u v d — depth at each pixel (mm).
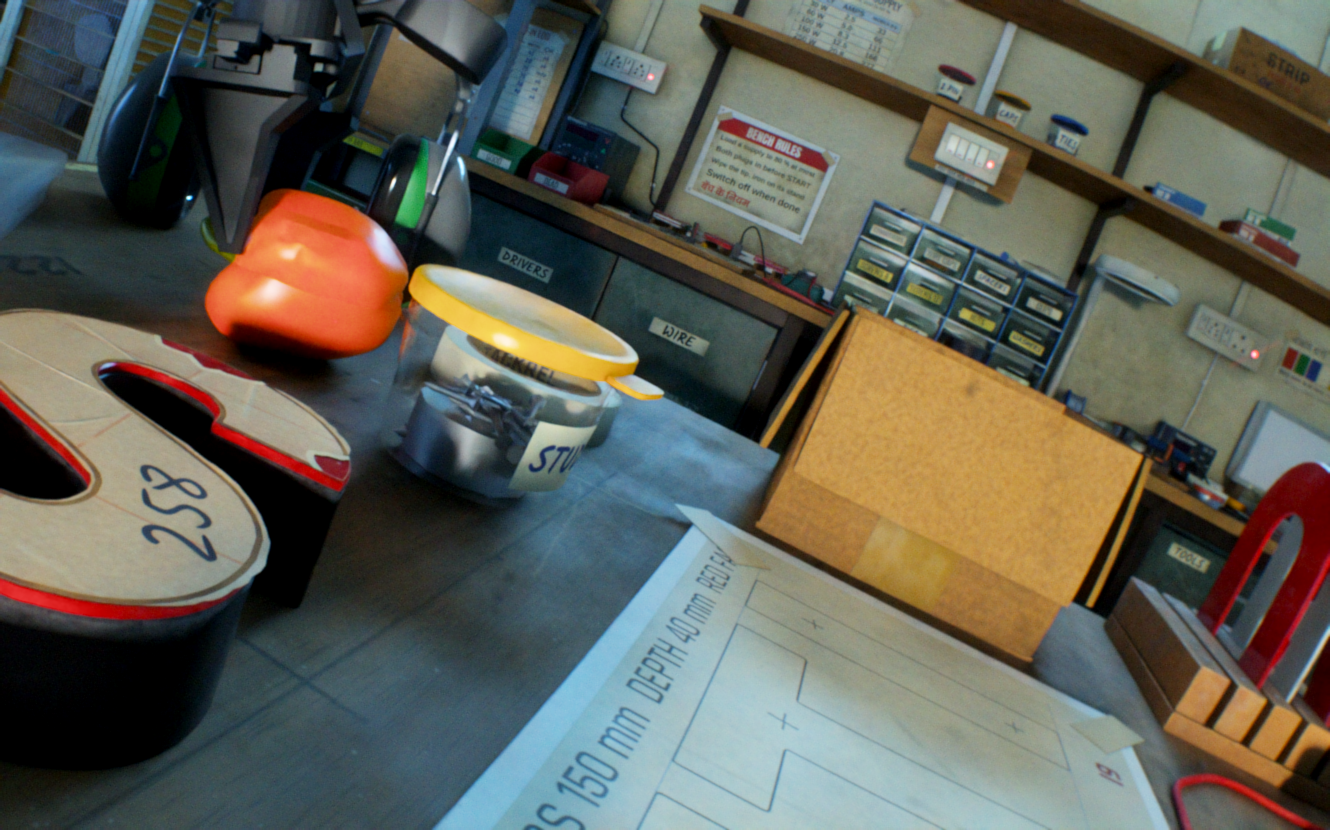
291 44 437
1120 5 1978
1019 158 1847
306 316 438
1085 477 419
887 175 2257
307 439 267
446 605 295
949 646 408
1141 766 359
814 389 523
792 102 2336
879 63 2238
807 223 2344
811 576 433
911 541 462
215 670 194
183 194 596
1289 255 1623
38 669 160
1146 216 1855
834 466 460
